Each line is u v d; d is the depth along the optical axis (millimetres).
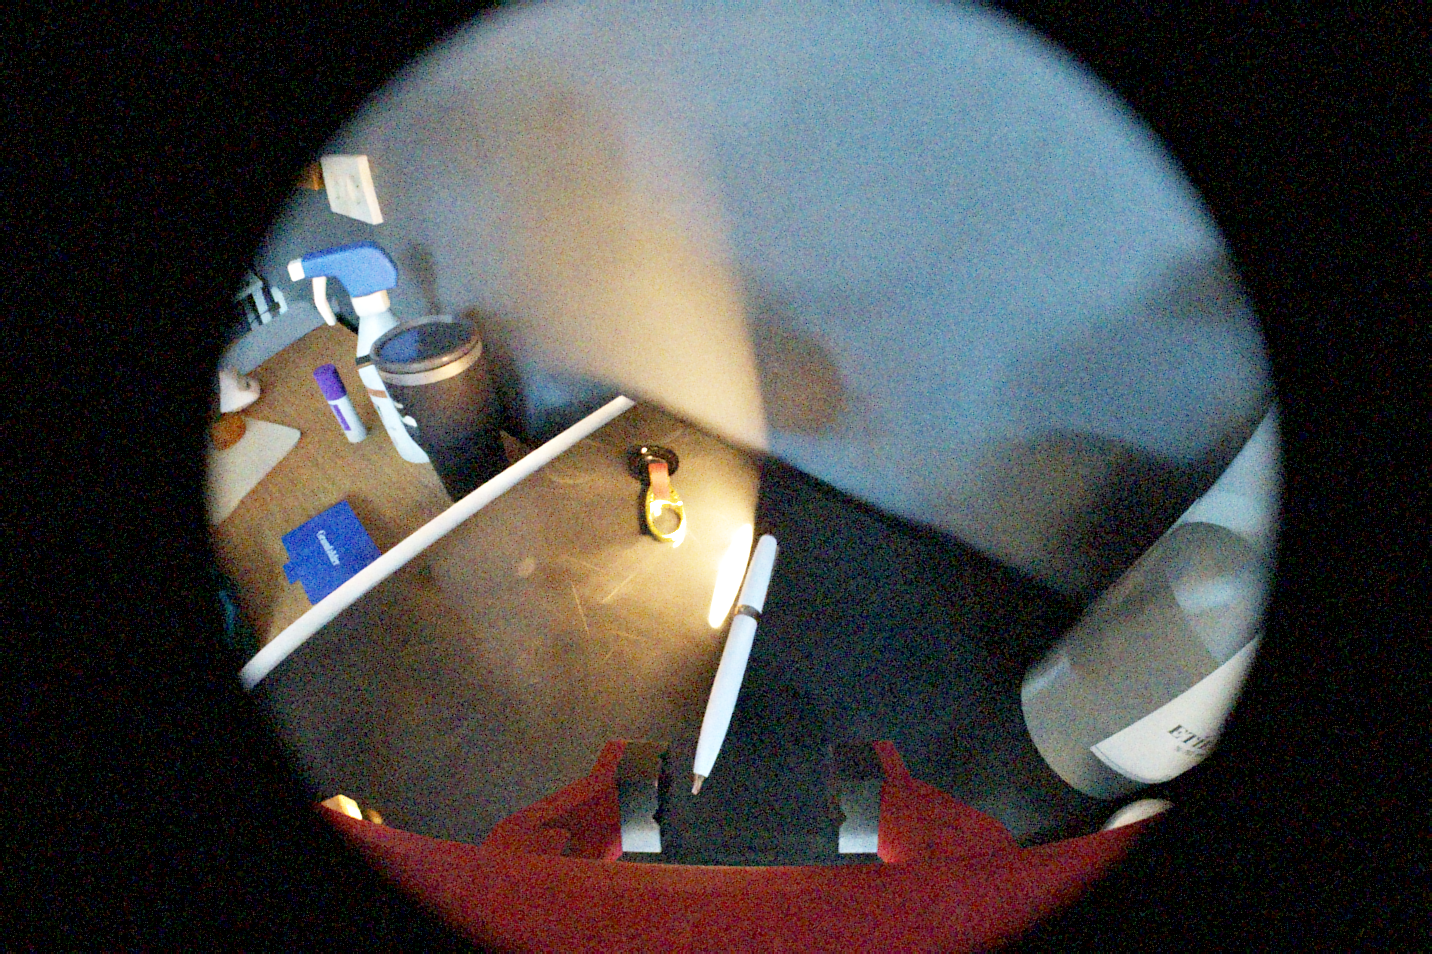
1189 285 164
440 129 351
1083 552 261
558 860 59
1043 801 188
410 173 410
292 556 391
